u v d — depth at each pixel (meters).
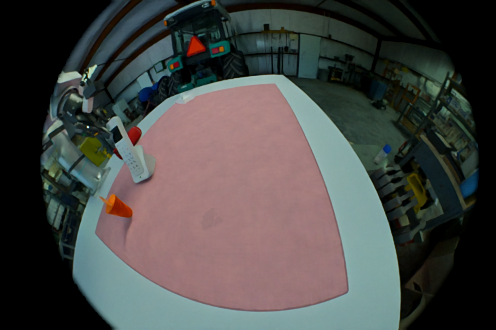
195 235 0.158
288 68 4.378
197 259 0.132
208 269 0.123
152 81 3.698
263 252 0.141
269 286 0.107
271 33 3.037
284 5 1.831
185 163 0.262
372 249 0.109
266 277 0.117
